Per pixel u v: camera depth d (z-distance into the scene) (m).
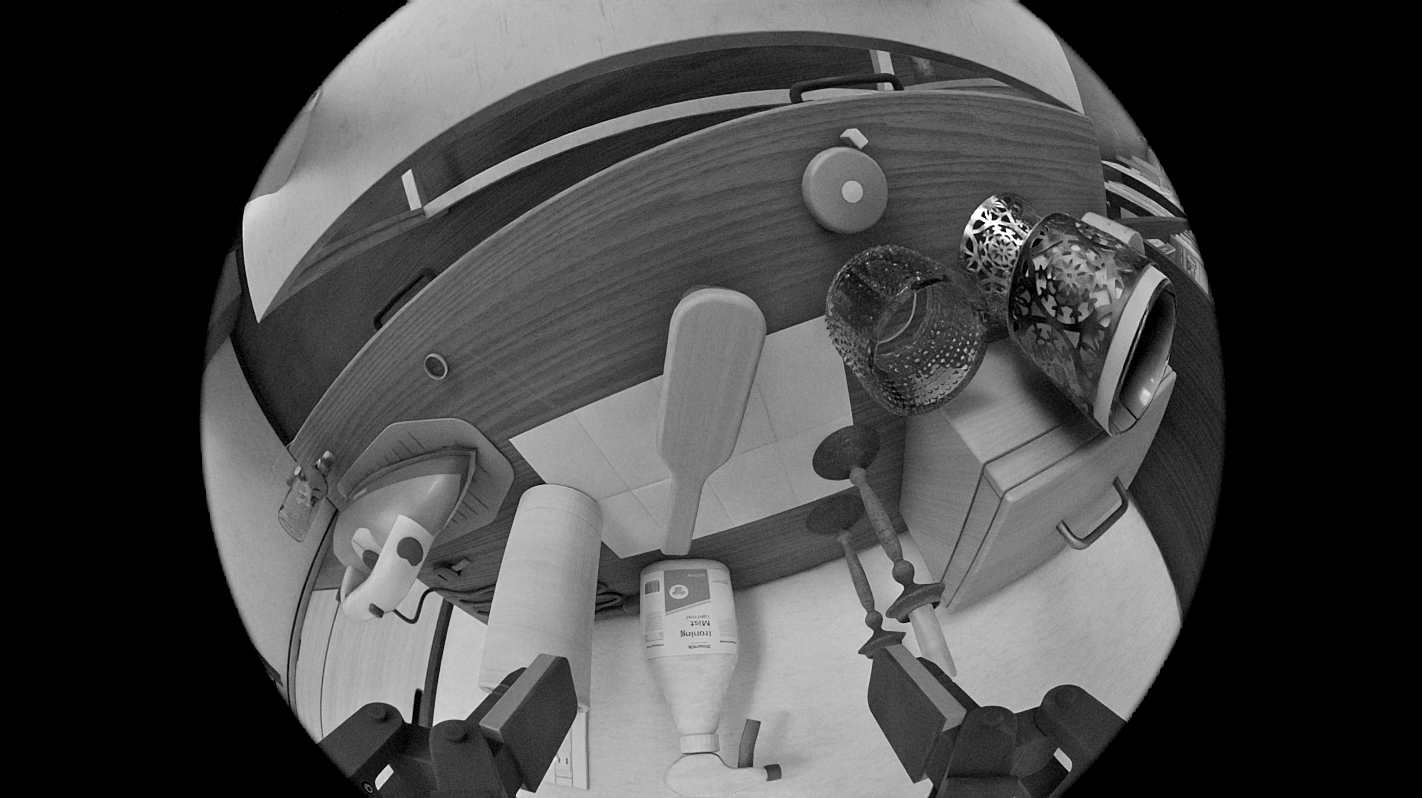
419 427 0.230
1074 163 0.140
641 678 0.371
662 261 0.190
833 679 0.306
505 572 0.217
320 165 0.145
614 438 0.258
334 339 0.860
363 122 0.144
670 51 0.207
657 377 0.233
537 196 0.783
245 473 0.645
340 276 0.740
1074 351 0.120
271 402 0.900
